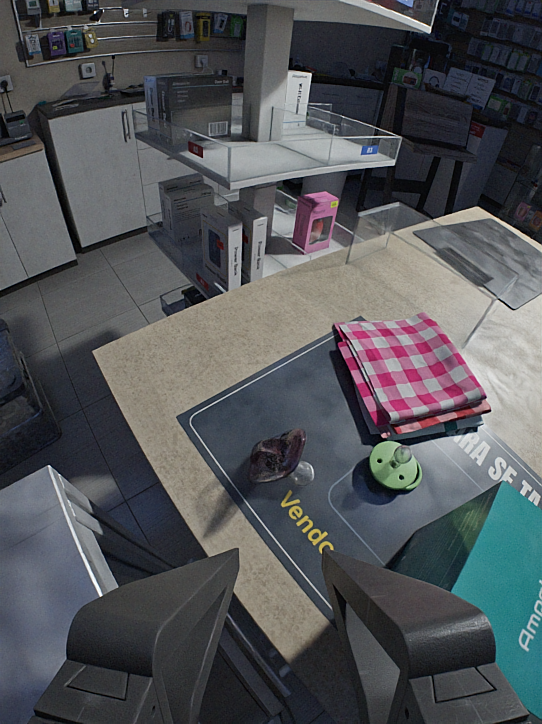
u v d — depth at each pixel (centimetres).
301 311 38.5
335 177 237.2
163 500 107.7
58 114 125.9
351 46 237.3
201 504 23.9
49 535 18.1
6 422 94.2
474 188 255.3
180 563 95.2
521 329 41.4
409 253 50.3
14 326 151.3
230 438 27.6
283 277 42.4
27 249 154.1
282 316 37.6
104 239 192.8
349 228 242.0
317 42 219.1
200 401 29.7
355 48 240.8
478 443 29.1
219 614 9.4
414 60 224.6
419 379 31.8
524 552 12.7
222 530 22.8
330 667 17.3
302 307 38.9
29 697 12.0
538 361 37.5
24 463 108.2
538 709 8.3
